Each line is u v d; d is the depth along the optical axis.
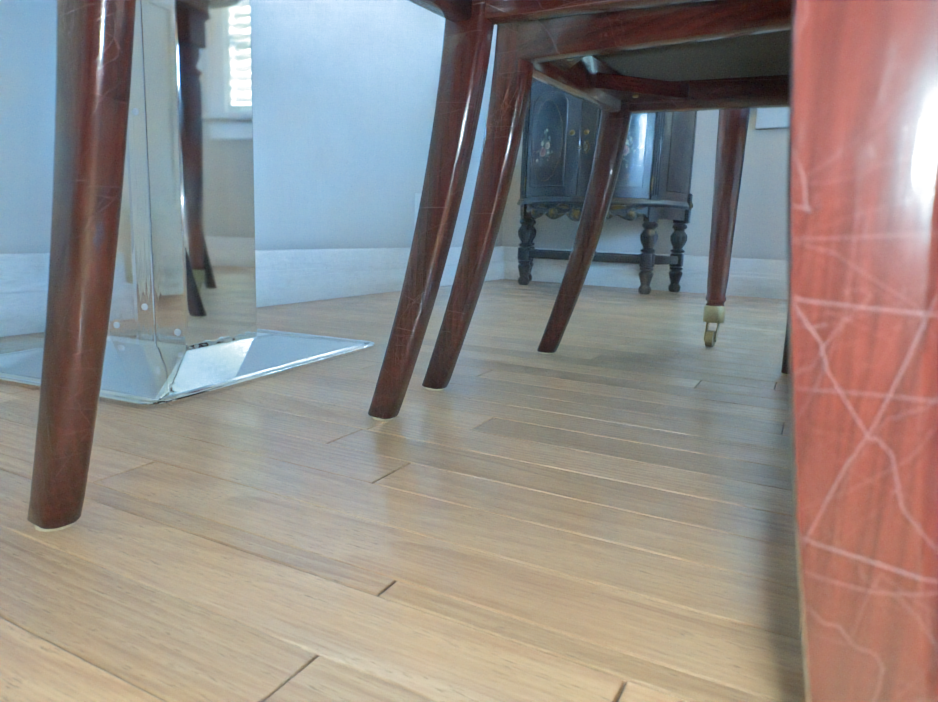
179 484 0.519
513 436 0.670
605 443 0.659
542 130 2.335
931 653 0.145
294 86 1.655
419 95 2.145
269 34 1.566
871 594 0.149
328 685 0.299
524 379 0.929
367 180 1.955
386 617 0.353
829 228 0.144
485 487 0.536
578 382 0.922
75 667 0.305
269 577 0.389
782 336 1.431
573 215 2.288
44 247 1.169
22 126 1.116
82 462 0.422
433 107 2.225
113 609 0.351
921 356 0.138
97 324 0.389
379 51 1.938
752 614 0.369
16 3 1.087
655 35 0.635
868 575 0.149
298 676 0.305
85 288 0.375
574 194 2.276
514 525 0.469
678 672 0.317
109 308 0.393
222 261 0.947
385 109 1.994
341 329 1.307
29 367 0.843
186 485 0.518
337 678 0.304
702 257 2.442
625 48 0.661
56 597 0.360
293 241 1.712
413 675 0.308
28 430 0.634
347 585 0.384
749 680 0.314
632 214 2.247
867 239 0.140
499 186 0.759
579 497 0.522
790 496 0.540
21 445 0.593
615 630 0.349
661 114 2.208
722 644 0.341
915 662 0.146
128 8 0.341
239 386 0.833
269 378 0.879
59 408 0.398
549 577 0.400
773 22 0.574
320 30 1.714
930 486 0.141
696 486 0.554
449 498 0.511
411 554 0.422
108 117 0.350
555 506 0.504
